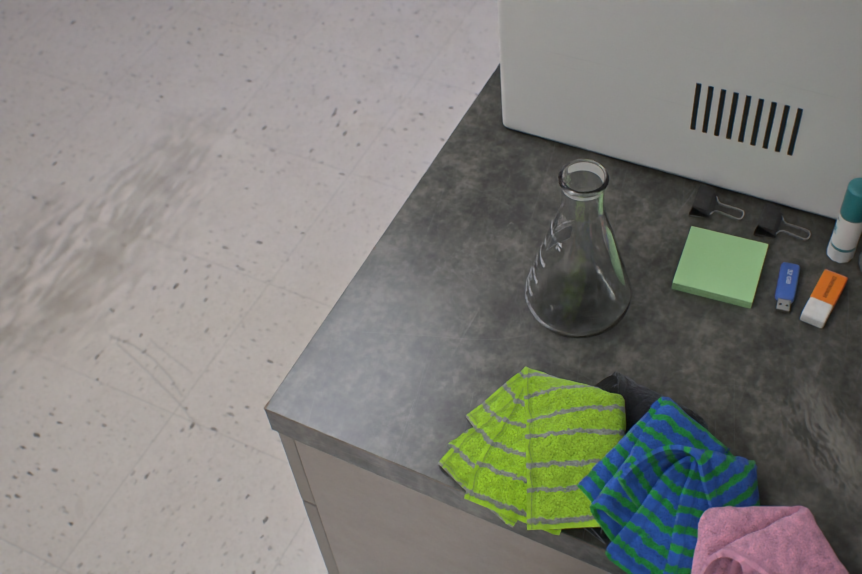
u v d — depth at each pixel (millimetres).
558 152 1197
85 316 2020
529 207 1151
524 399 959
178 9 2569
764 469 947
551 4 1062
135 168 2251
